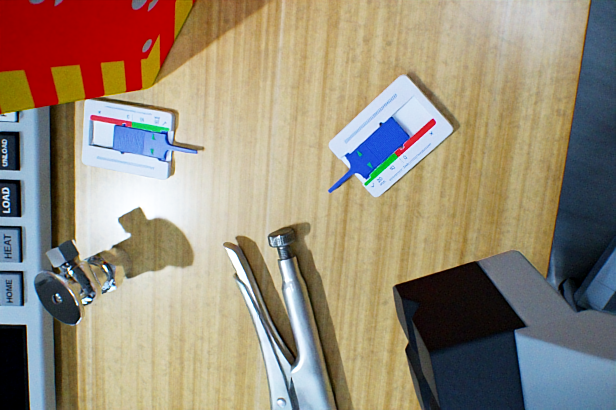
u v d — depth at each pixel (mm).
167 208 479
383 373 469
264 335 464
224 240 474
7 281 479
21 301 485
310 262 463
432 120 419
